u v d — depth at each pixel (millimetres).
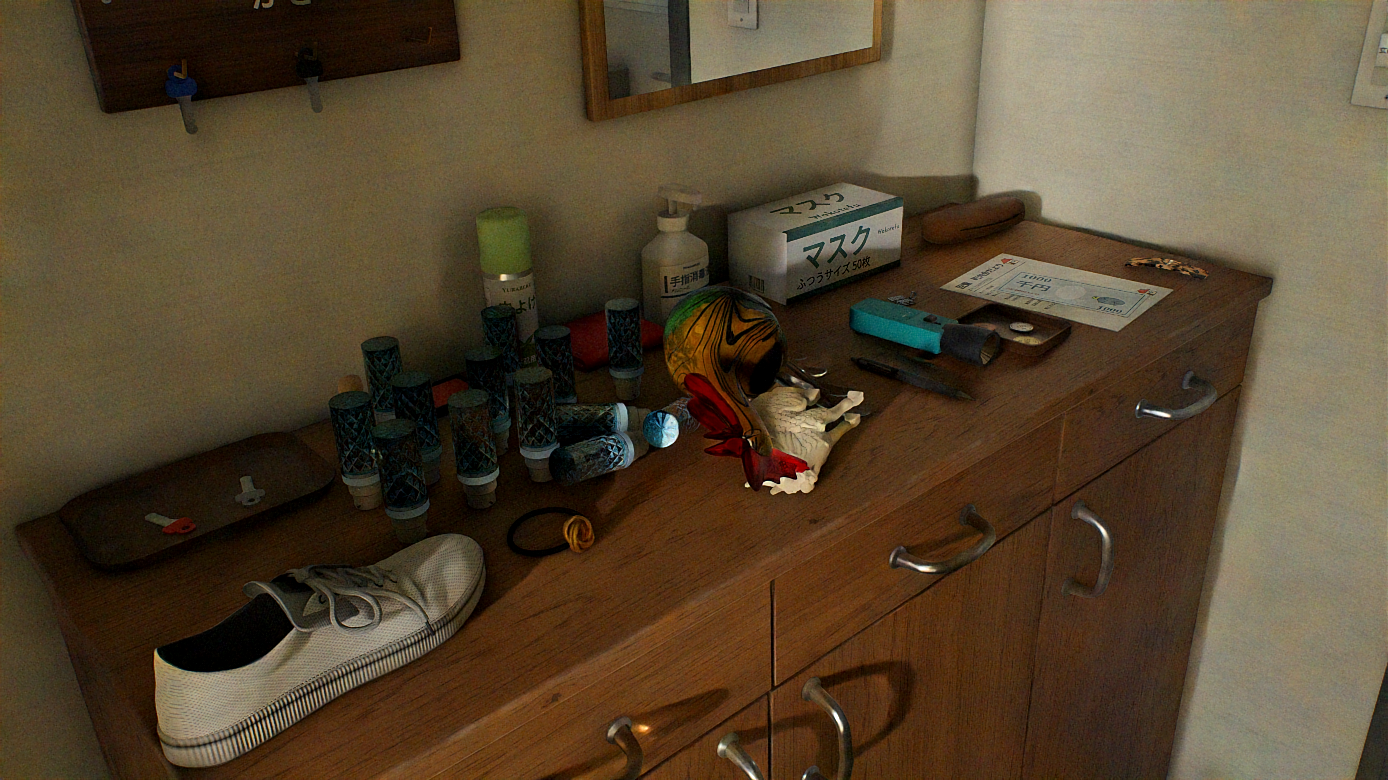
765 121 1315
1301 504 1407
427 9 982
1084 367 1096
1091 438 1128
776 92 1313
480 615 771
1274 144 1298
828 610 908
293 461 967
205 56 875
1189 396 1258
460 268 1102
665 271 1181
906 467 933
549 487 922
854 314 1171
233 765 654
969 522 998
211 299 950
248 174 939
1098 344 1143
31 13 806
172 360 945
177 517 891
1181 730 1650
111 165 869
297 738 671
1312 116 1259
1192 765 1656
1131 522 1259
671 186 1174
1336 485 1367
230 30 882
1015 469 1043
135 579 824
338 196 996
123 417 933
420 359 1103
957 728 1128
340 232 1008
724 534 852
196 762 646
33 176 837
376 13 954
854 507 880
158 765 675
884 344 1160
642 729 796
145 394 939
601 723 764
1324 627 1435
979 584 1066
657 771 822
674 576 805
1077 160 1490
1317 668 1460
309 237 990
